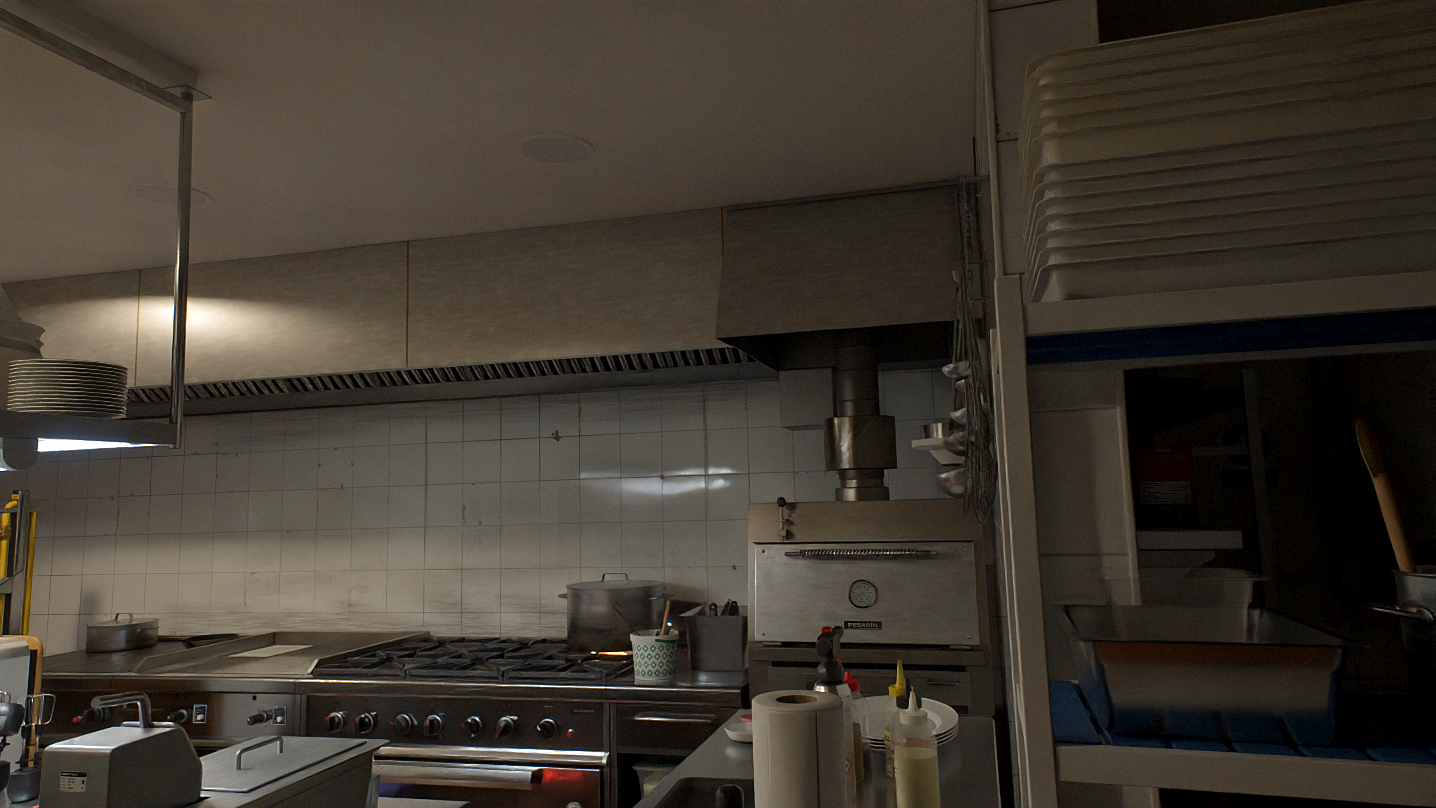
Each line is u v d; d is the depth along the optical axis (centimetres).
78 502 510.1
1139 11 216.2
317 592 465.2
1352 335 117.8
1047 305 99.0
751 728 198.0
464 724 331.7
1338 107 97.1
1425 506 307.1
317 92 226.7
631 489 426.8
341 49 206.0
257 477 481.8
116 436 189.8
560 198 307.7
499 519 443.0
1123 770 92.5
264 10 189.8
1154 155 100.6
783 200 313.9
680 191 303.7
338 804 183.8
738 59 214.4
